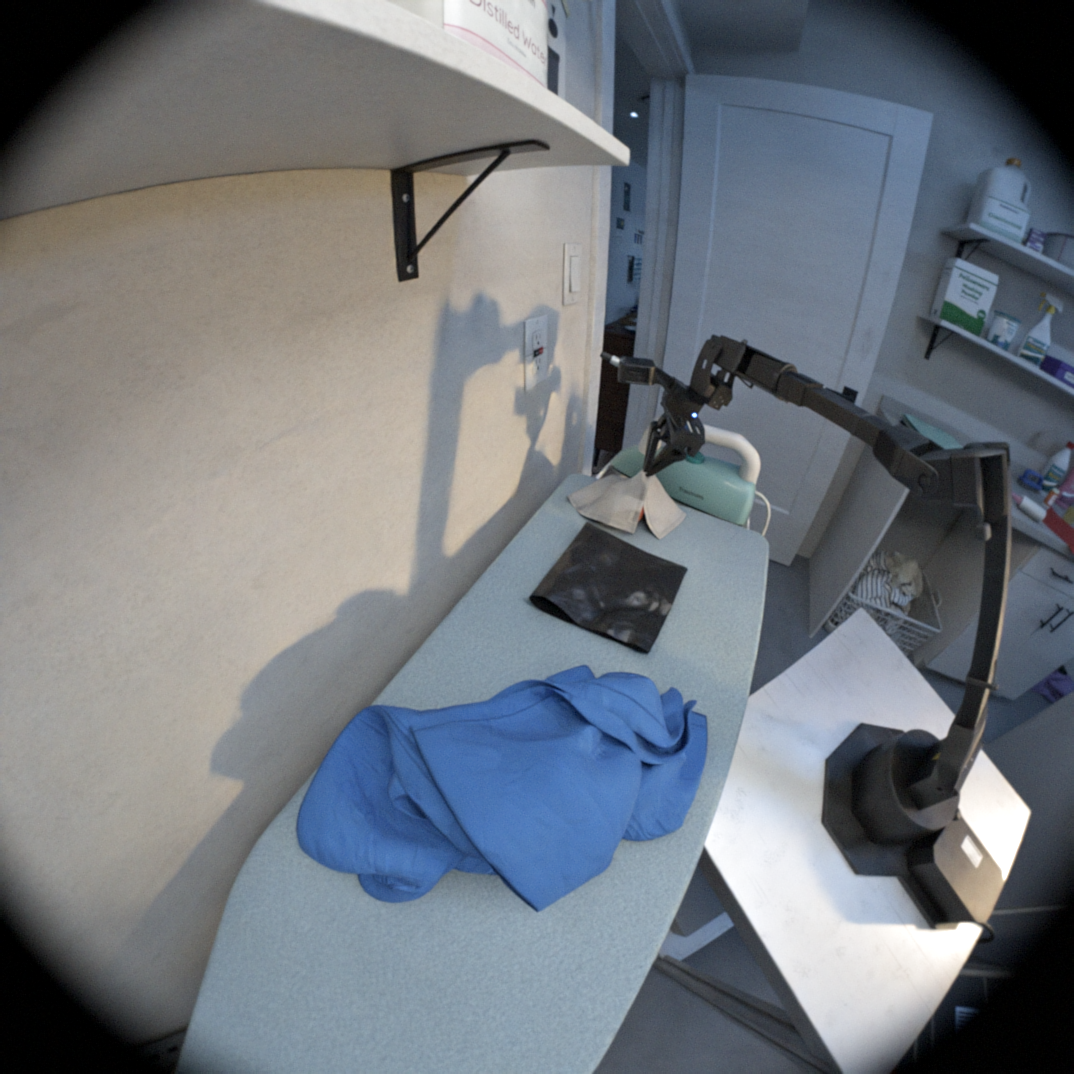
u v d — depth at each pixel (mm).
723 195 963
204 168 111
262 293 205
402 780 242
